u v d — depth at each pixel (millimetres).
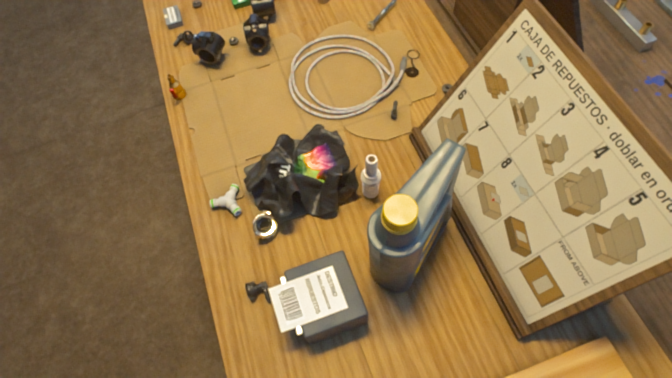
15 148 1977
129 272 1670
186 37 1099
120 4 2386
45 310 1622
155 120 2001
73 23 2339
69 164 1918
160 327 1567
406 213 548
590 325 745
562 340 737
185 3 1187
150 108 2035
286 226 866
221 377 1477
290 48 1081
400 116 967
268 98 1013
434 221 618
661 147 552
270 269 827
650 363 713
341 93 1006
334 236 850
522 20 704
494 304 772
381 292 794
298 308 715
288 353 756
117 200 1820
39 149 1966
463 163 824
